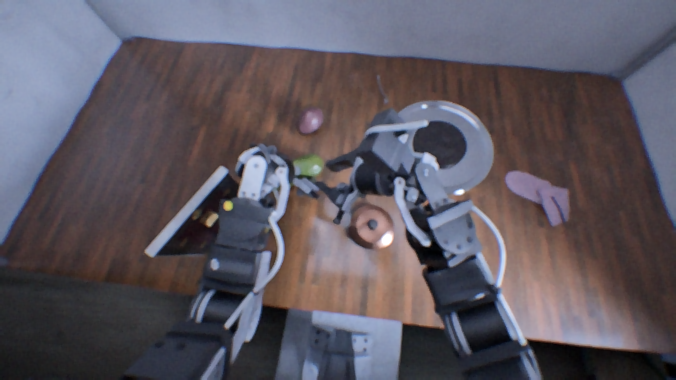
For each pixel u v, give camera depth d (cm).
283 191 38.7
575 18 62.1
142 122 70.4
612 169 64.0
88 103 73.0
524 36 68.0
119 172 64.8
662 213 59.7
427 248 35.1
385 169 30.8
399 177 35.1
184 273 55.7
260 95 73.4
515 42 69.8
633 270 55.1
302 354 77.4
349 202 42.2
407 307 53.0
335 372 39.9
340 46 77.7
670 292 53.4
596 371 89.5
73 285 129.2
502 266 29.9
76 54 69.8
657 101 65.0
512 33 67.4
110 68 77.9
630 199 61.1
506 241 57.7
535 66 76.2
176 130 69.3
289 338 79.0
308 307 53.1
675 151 59.9
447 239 31.4
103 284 129.3
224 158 66.0
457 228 32.1
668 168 61.1
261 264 37.1
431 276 32.9
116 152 67.0
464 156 64.6
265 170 38.9
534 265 55.8
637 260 55.9
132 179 64.1
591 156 65.4
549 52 71.4
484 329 31.0
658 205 60.5
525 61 75.1
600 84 74.1
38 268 56.3
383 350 77.6
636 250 56.7
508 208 60.5
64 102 68.5
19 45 57.7
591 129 68.4
